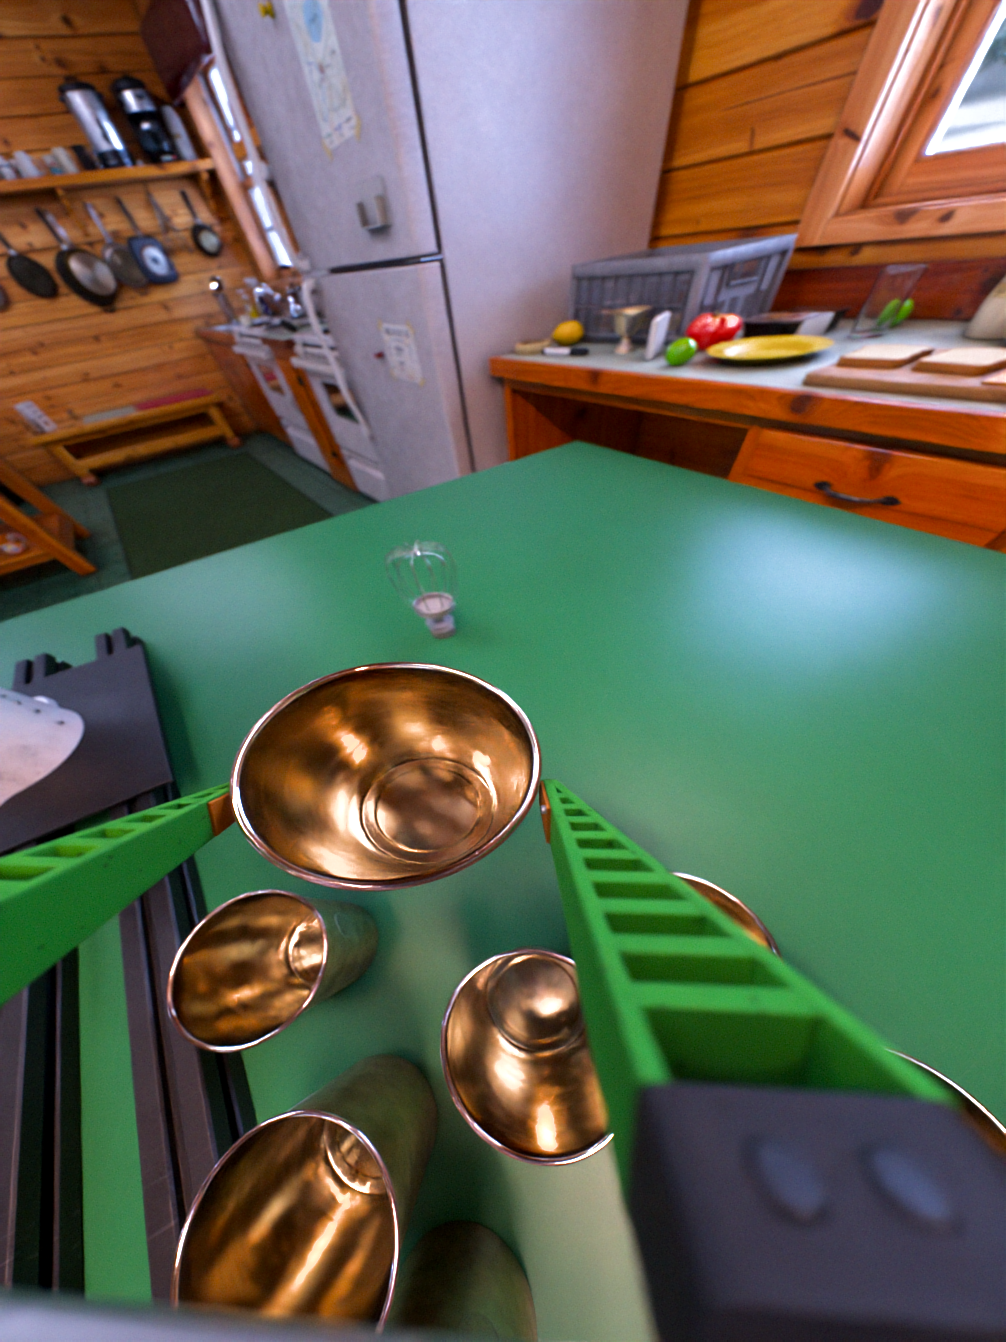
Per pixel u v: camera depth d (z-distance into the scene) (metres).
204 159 2.650
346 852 0.150
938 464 0.606
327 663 0.537
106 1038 0.293
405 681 0.149
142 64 2.421
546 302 1.135
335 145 0.908
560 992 0.279
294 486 2.914
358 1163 0.238
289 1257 0.186
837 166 0.838
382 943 0.313
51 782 0.402
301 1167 0.223
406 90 0.753
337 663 0.535
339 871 0.109
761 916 0.296
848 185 0.853
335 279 1.235
